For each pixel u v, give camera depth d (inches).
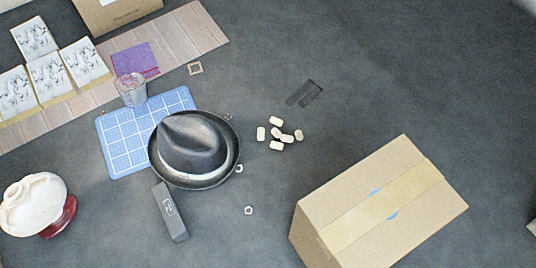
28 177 34.17
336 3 55.38
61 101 47.79
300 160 44.16
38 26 52.05
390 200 28.44
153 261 39.11
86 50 50.01
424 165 29.71
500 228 40.53
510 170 43.52
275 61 50.65
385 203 28.34
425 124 46.26
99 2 48.62
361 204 28.31
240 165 43.90
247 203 41.85
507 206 41.61
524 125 46.16
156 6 54.20
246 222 40.90
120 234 40.36
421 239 27.18
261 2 55.51
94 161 44.18
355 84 48.95
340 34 52.73
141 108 47.27
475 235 40.20
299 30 53.08
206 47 51.63
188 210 41.52
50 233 39.43
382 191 28.76
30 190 34.47
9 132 45.82
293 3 55.40
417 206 28.27
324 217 27.92
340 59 50.77
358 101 47.78
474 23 53.57
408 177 29.27
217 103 47.71
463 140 45.27
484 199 41.98
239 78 49.42
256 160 44.18
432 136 45.52
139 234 40.36
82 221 41.00
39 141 45.37
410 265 38.85
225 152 42.50
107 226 40.75
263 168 43.72
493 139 45.32
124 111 47.08
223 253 39.45
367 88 48.66
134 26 53.50
